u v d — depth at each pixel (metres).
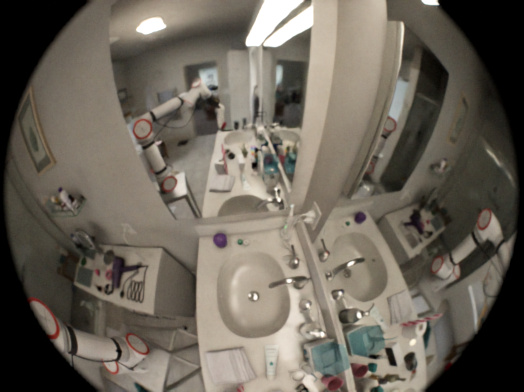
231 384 0.247
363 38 0.168
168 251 0.915
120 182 0.464
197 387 0.463
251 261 0.803
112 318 0.747
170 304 0.729
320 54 0.287
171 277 0.866
